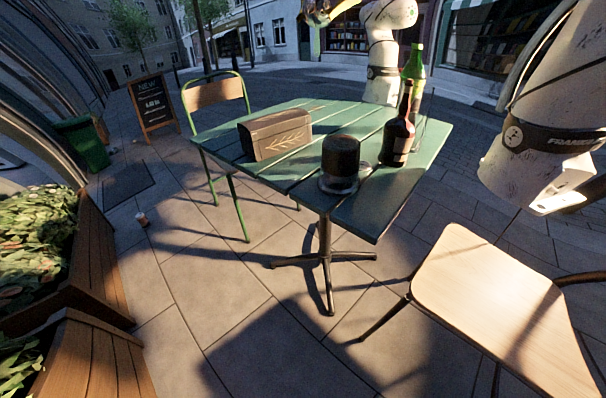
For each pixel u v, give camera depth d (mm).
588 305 742
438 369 633
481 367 607
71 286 533
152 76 2177
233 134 563
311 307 889
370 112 662
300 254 1109
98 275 733
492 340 345
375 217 297
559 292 402
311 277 1003
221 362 712
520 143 257
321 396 617
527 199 278
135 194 1617
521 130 251
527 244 1012
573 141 216
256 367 703
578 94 199
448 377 604
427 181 1552
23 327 504
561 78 204
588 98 197
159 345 741
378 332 784
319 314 863
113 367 494
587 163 247
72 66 5224
